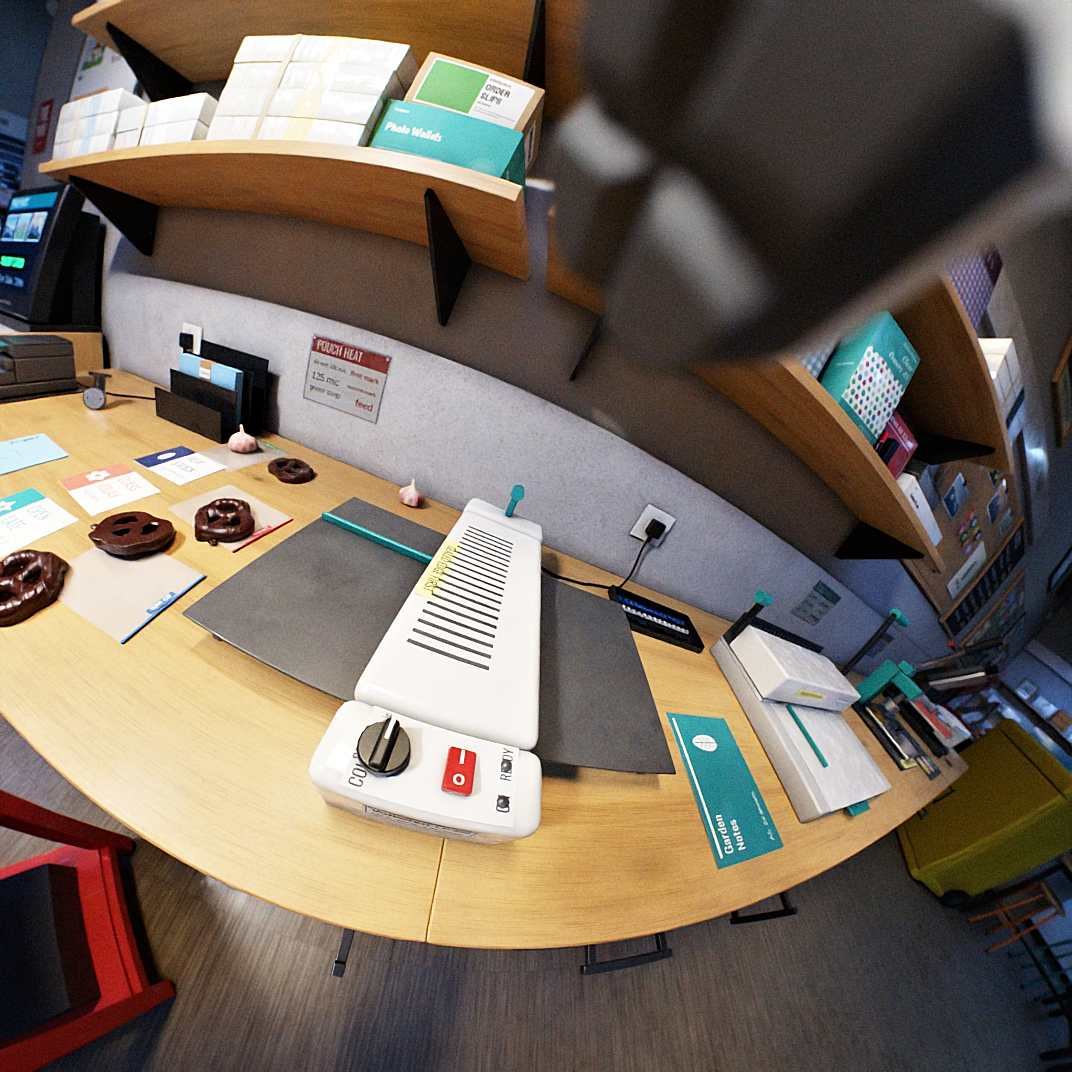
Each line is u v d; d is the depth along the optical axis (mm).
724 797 266
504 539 412
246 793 122
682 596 743
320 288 424
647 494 612
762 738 375
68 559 129
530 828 128
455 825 119
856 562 702
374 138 184
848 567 711
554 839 187
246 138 140
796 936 491
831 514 629
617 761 238
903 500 349
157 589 182
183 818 86
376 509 422
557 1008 314
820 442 405
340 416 541
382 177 207
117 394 335
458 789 125
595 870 171
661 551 678
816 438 403
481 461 589
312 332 454
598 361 504
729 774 301
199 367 378
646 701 324
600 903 147
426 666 194
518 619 283
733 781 292
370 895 110
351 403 528
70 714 73
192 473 321
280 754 155
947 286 175
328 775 108
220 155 140
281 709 182
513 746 176
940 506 565
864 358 273
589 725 265
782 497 615
